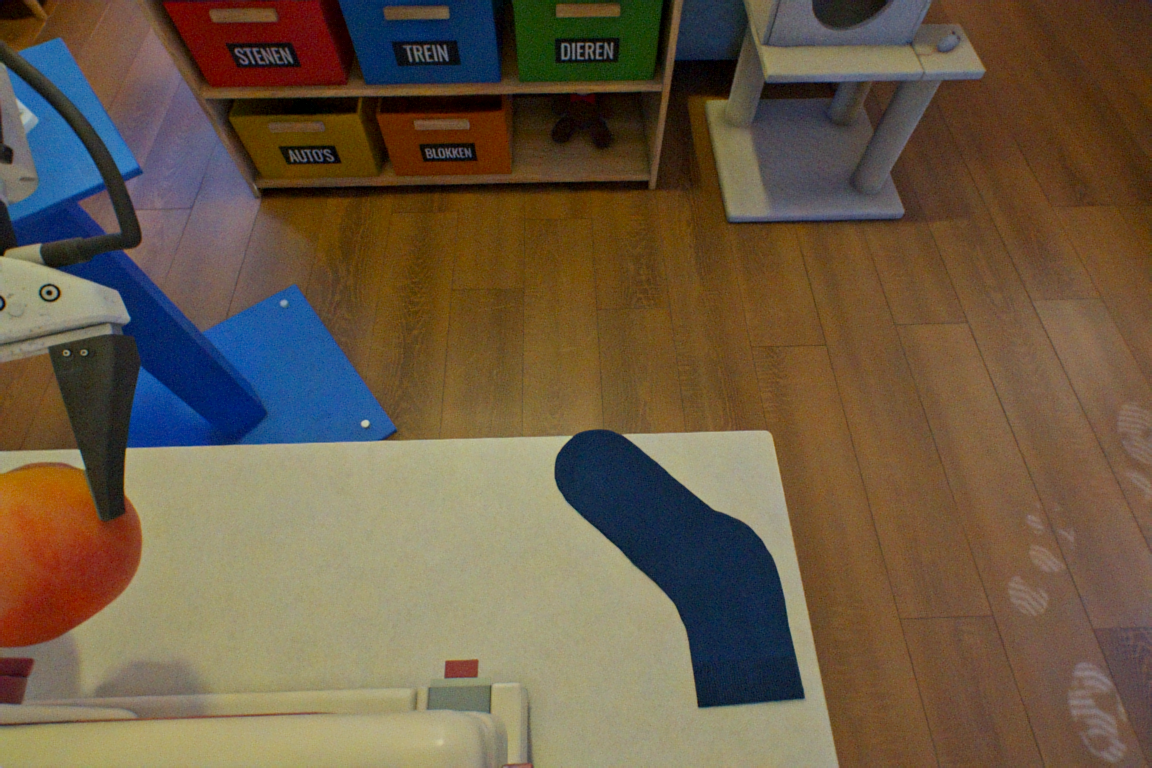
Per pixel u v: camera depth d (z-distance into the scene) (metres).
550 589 0.540
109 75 2.042
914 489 1.361
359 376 1.479
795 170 1.795
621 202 1.775
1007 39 2.161
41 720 0.337
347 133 1.620
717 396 1.471
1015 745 1.125
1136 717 1.148
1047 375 1.503
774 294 1.618
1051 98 2.007
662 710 0.495
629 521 0.567
